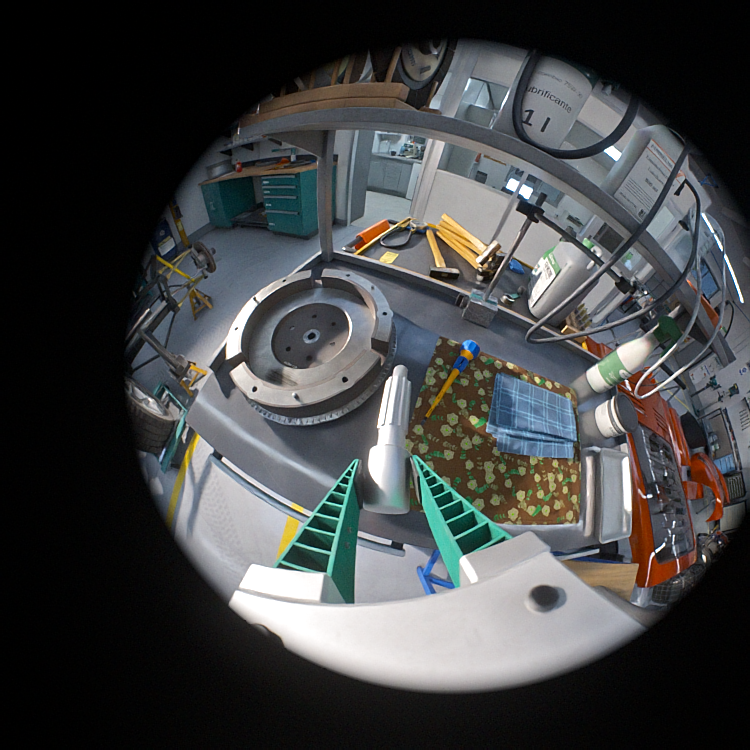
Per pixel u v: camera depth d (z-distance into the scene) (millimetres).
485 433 320
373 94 71
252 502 608
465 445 299
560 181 124
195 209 928
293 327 282
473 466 285
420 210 1943
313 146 176
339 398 227
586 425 401
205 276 831
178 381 493
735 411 2155
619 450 395
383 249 580
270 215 1443
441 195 1773
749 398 1729
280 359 246
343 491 88
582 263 445
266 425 213
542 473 309
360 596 551
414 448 275
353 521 75
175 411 553
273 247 1592
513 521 251
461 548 56
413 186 3115
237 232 1558
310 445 227
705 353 3616
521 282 732
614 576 258
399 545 212
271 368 224
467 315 438
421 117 90
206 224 1282
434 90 113
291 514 182
